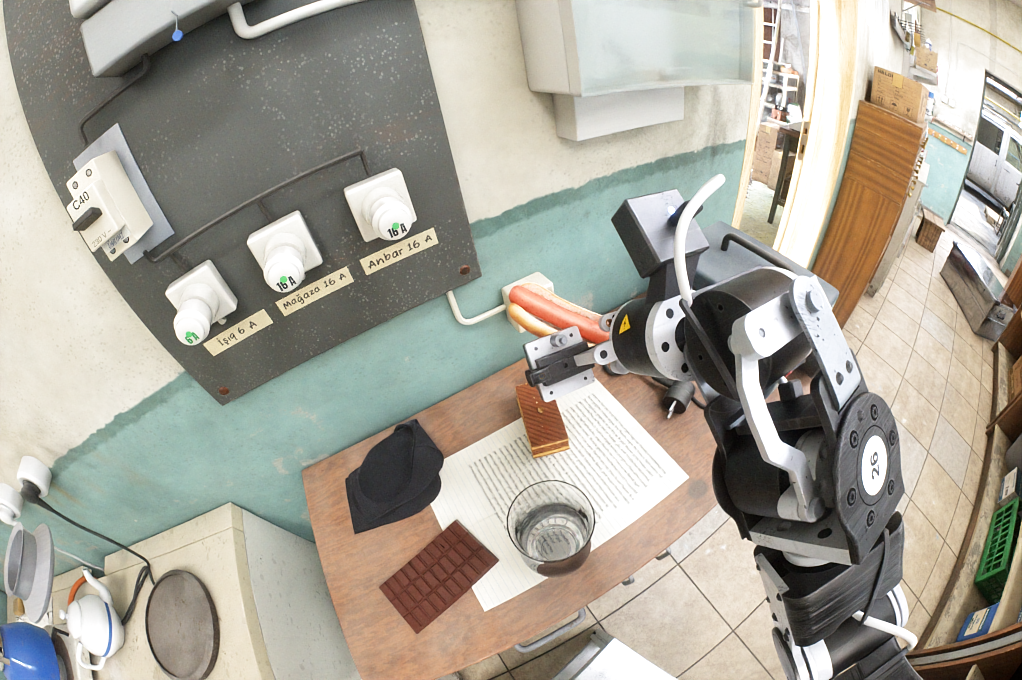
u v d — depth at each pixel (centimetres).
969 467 62.1
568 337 26.1
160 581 31.5
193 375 30.8
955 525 51.4
